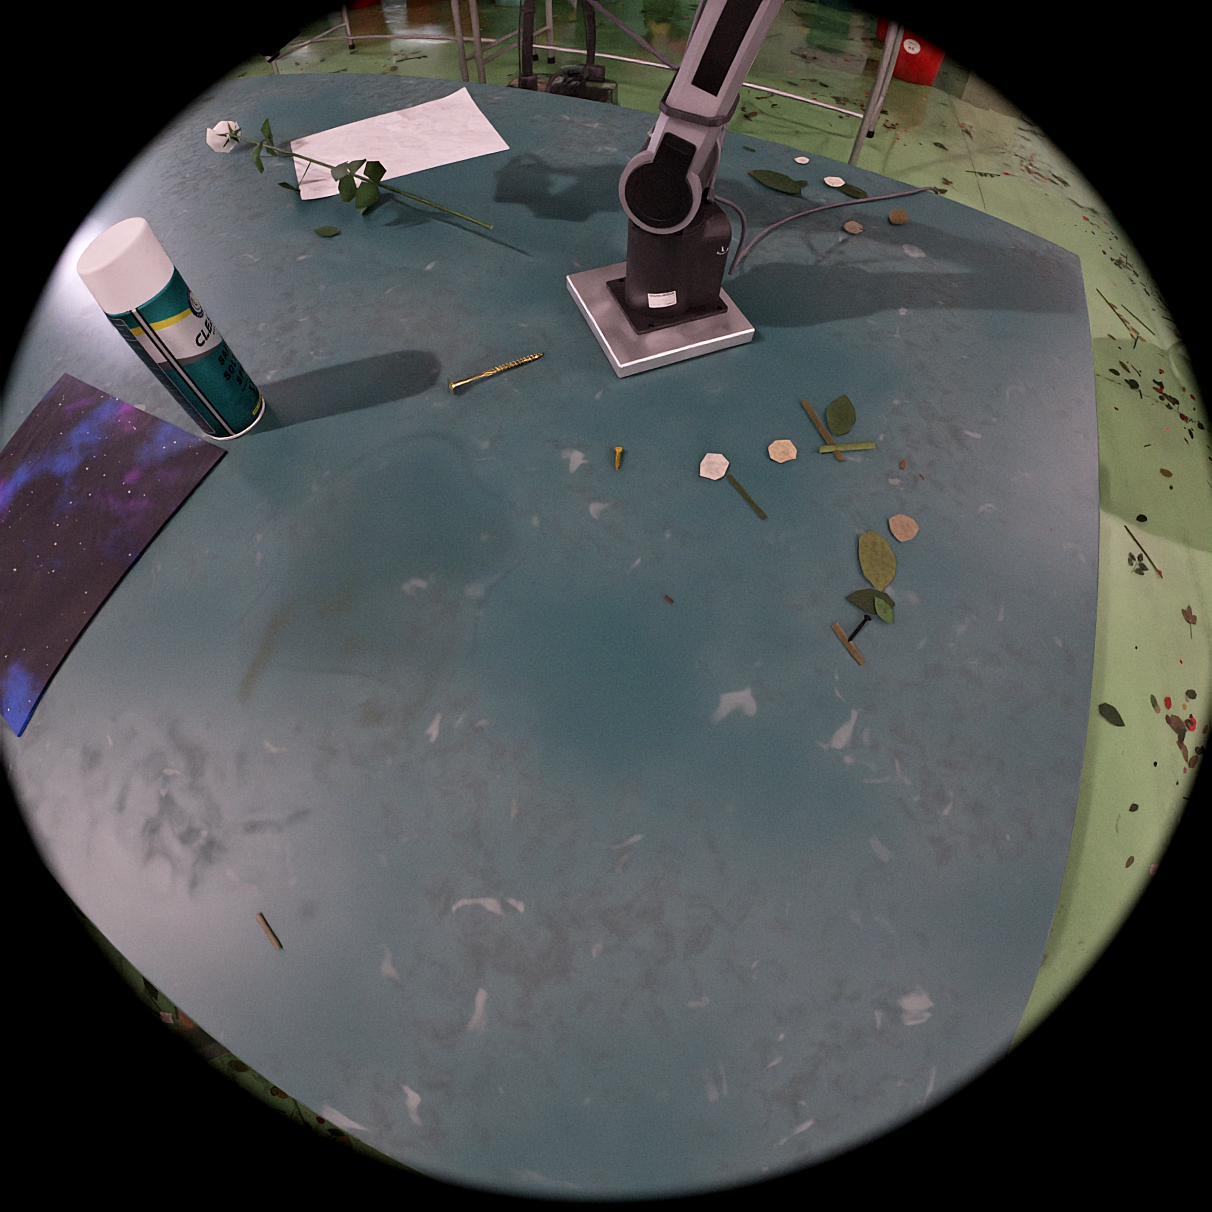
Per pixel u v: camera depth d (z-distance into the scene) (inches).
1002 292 21.98
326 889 12.23
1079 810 40.57
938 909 12.04
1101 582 49.80
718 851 12.73
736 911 12.15
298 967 11.44
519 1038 10.98
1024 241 24.04
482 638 15.00
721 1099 10.40
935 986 11.28
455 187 24.74
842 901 12.20
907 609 15.43
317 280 21.73
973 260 22.94
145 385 19.30
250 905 11.98
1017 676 14.55
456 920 12.03
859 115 76.75
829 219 23.83
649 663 14.72
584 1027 11.10
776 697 14.34
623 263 21.05
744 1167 9.63
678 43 107.16
